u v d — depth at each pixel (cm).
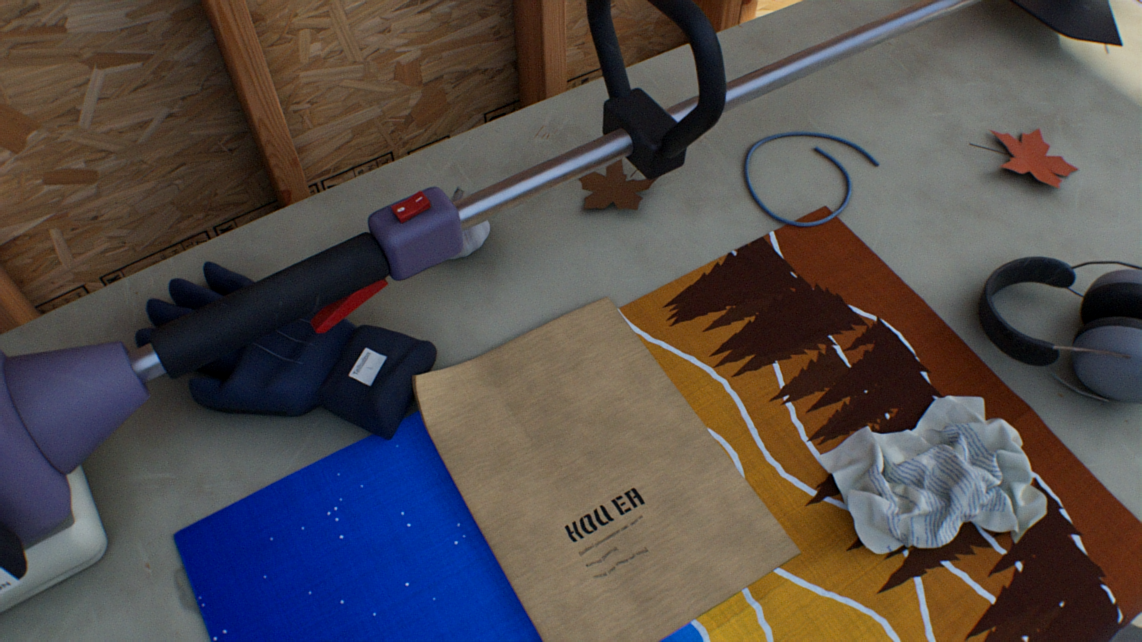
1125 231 88.1
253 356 74.1
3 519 55.8
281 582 66.7
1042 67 104.1
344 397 72.1
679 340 80.0
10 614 64.8
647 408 75.2
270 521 69.7
